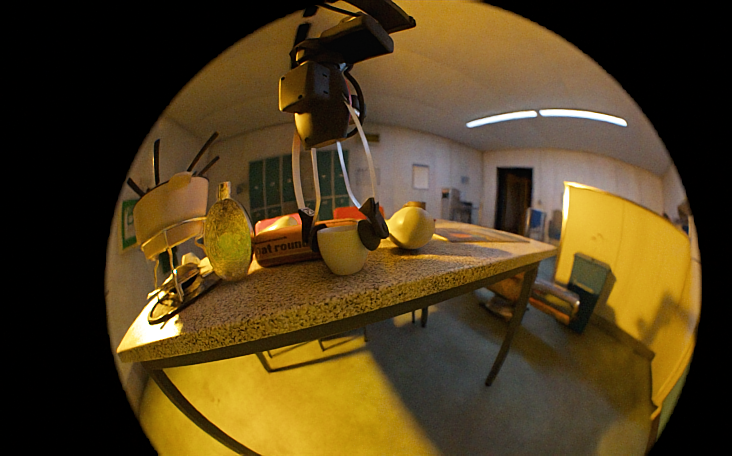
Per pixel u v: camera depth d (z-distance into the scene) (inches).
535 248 15.90
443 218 176.82
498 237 18.77
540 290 40.12
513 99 50.81
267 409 23.47
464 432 22.86
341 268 8.24
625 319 29.15
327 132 4.91
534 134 86.15
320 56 2.10
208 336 4.19
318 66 2.26
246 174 80.83
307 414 24.98
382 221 7.72
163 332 2.81
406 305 10.95
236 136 59.51
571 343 37.65
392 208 151.60
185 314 4.51
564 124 50.43
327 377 33.86
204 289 7.07
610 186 61.25
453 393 30.81
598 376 23.89
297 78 2.36
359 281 8.02
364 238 7.47
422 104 80.15
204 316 4.73
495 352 39.99
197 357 5.01
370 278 8.31
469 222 186.45
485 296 66.28
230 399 21.88
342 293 6.98
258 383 28.51
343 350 41.79
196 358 4.97
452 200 164.08
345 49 2.17
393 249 13.13
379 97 70.16
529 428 20.34
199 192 5.21
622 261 29.24
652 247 14.92
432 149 143.44
